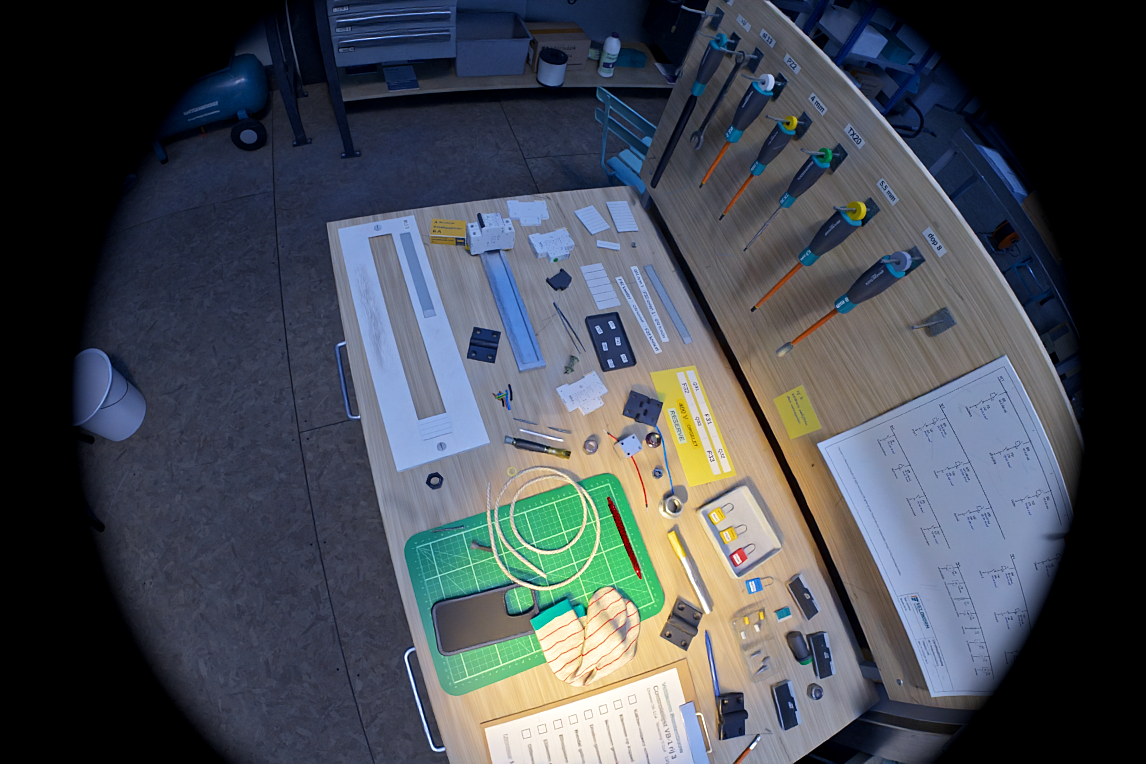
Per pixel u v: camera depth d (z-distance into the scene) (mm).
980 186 3422
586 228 951
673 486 768
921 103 3376
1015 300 383
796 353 686
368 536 1422
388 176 2002
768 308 718
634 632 655
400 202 1957
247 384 1515
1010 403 408
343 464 1490
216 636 1204
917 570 559
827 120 521
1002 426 421
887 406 557
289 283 1696
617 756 589
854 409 609
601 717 606
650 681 638
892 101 3098
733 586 723
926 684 565
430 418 711
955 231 420
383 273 808
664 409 821
